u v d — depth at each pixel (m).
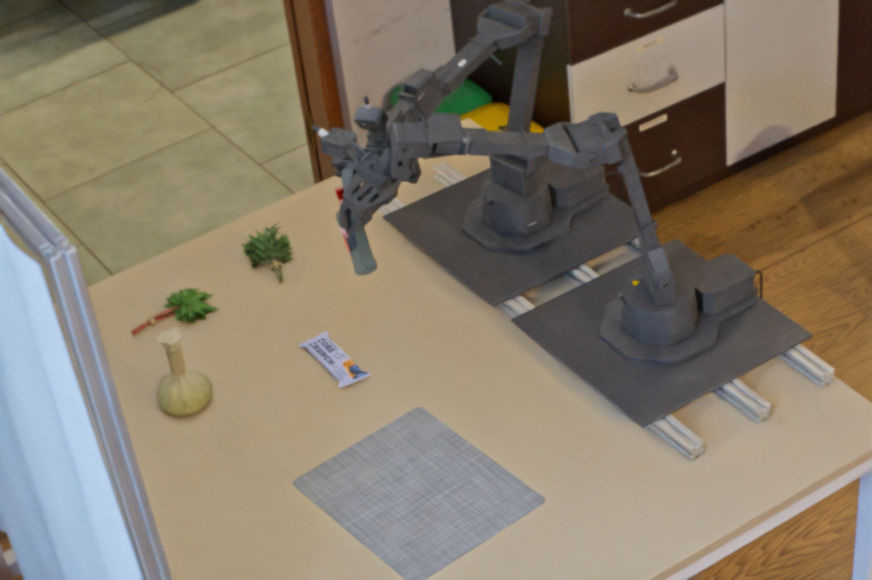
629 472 2.999
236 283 3.457
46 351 1.975
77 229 4.950
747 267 3.232
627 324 3.176
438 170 3.635
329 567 2.889
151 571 2.185
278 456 3.088
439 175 3.639
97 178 5.132
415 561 2.883
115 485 2.101
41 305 1.906
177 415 3.167
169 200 5.015
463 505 2.968
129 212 4.988
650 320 3.128
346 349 3.285
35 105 5.473
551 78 4.346
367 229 3.555
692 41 4.434
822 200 4.791
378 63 4.563
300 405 3.181
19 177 5.176
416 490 3.001
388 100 4.651
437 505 2.972
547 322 3.242
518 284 3.330
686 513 2.921
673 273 3.187
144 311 3.416
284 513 2.986
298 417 3.158
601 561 2.857
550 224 3.445
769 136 4.807
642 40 4.332
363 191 2.869
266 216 3.615
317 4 4.395
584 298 3.286
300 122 5.261
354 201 2.847
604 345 3.185
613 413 3.108
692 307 3.144
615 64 4.324
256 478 3.052
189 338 3.344
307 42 4.493
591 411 3.116
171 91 5.460
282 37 5.647
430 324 3.321
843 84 4.869
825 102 4.866
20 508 2.688
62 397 2.019
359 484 3.021
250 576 2.886
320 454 3.084
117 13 5.873
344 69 4.510
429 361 3.244
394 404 3.165
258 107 5.344
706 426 3.068
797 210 4.765
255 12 5.787
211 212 4.953
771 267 4.591
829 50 4.757
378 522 2.953
